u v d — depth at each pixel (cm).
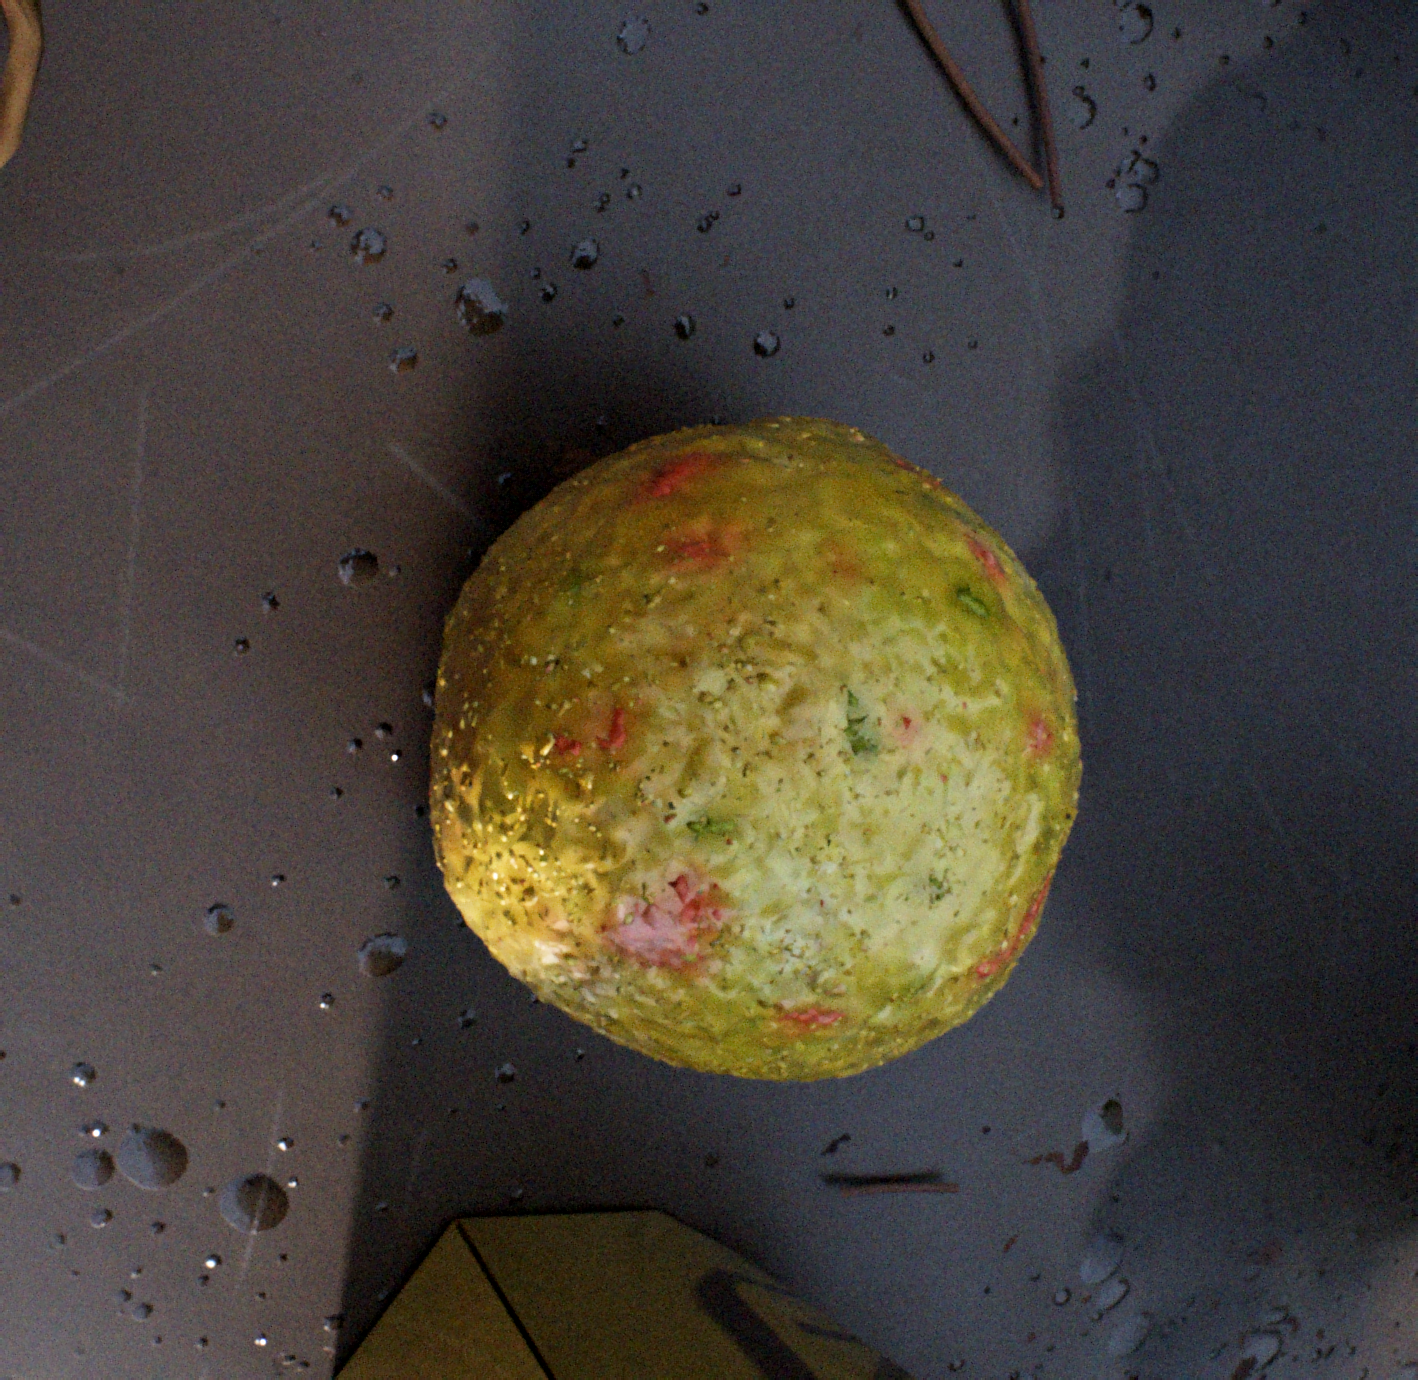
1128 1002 23.2
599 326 18.3
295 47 16.5
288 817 18.6
